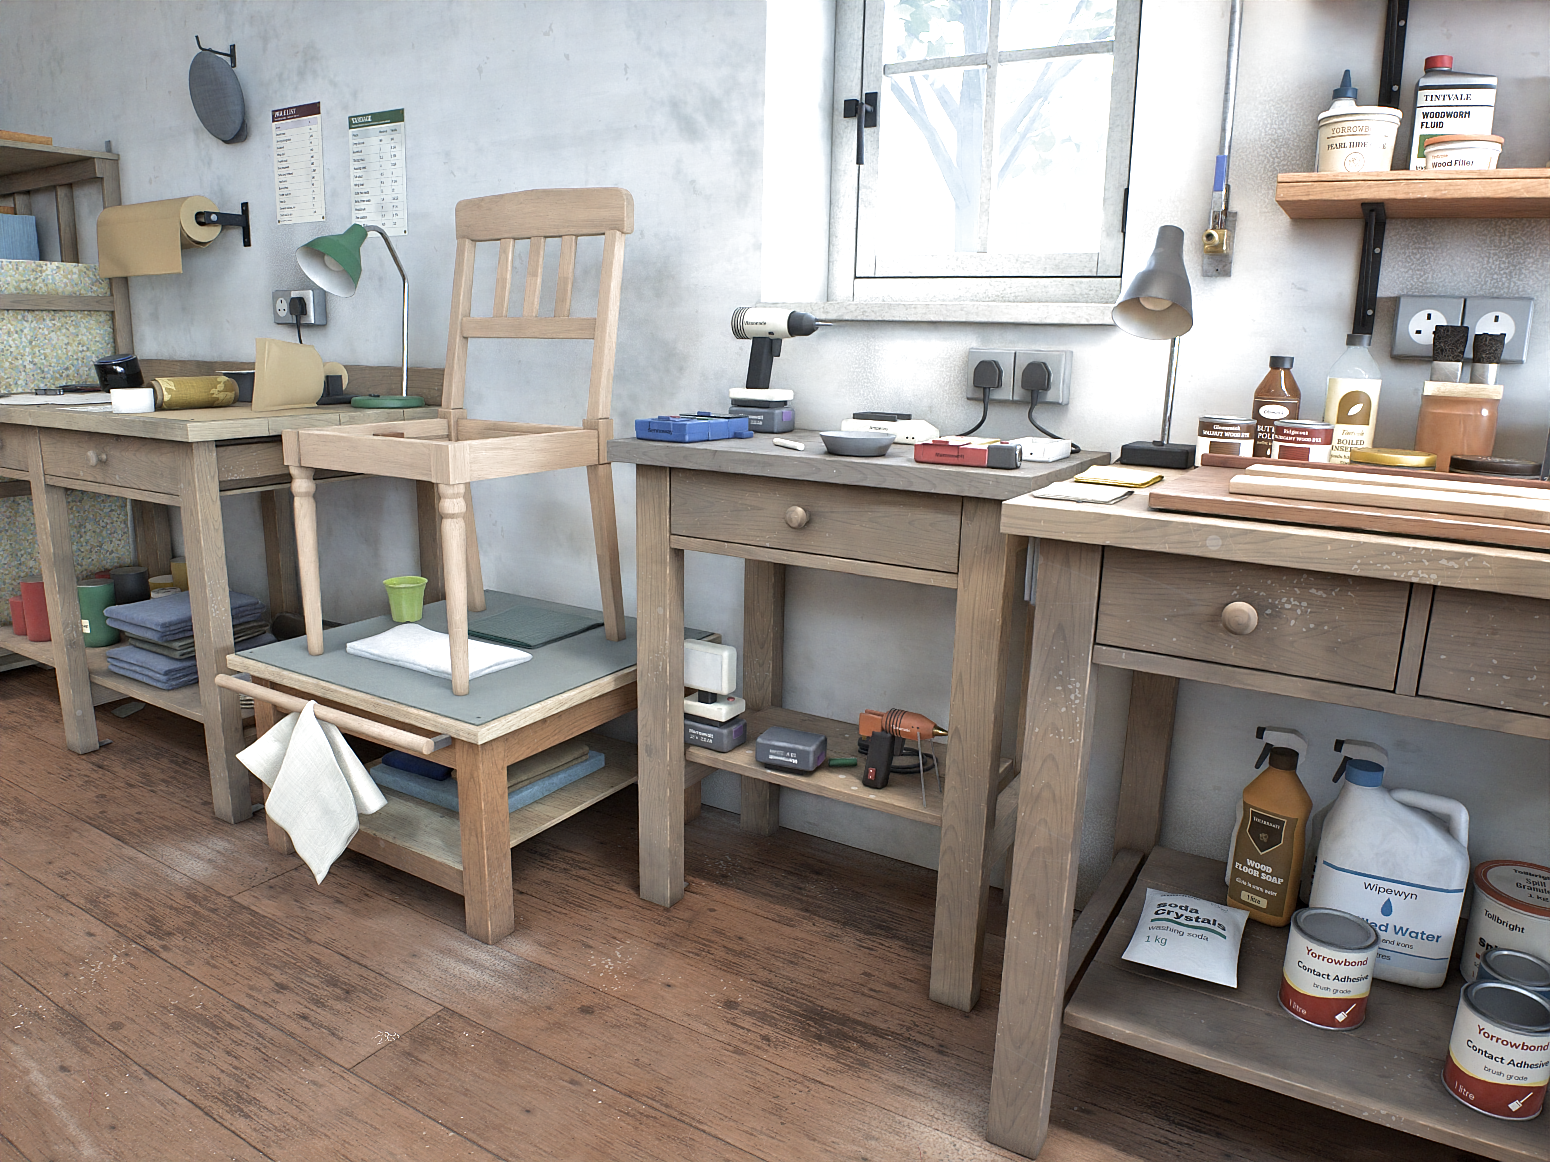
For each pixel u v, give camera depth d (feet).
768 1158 4.416
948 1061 5.059
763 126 6.577
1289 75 5.040
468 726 5.540
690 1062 5.017
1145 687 5.792
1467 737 5.178
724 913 6.363
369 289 8.730
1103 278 6.539
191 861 6.762
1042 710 4.028
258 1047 4.994
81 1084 4.661
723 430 5.983
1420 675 3.343
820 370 6.696
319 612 6.593
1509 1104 3.699
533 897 6.484
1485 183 4.141
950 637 6.576
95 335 10.553
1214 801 5.910
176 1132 4.409
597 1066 4.968
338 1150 4.365
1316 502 3.537
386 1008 5.344
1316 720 5.547
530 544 8.299
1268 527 3.445
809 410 6.791
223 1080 4.751
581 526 7.986
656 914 6.333
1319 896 4.707
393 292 8.585
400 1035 5.140
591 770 7.288
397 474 5.855
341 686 6.109
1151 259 4.685
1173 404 5.632
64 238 10.923
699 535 5.768
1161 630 3.750
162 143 9.913
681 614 6.082
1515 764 5.085
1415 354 4.869
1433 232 4.855
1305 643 3.505
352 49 8.331
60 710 9.371
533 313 6.920
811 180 7.146
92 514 10.915
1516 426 4.828
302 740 5.898
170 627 8.028
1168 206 5.452
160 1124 4.449
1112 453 5.850
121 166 10.353
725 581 7.388
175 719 9.254
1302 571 3.469
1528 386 4.772
